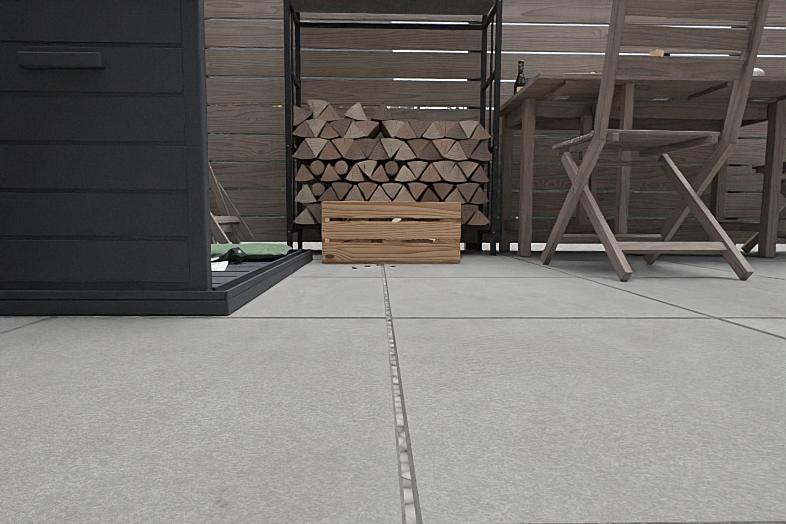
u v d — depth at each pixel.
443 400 0.484
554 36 2.623
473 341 0.716
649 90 2.052
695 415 0.451
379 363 0.605
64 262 0.870
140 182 0.860
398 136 2.267
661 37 1.411
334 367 0.588
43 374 0.556
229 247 1.660
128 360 0.612
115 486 0.327
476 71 2.631
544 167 2.689
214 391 0.505
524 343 0.706
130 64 0.841
